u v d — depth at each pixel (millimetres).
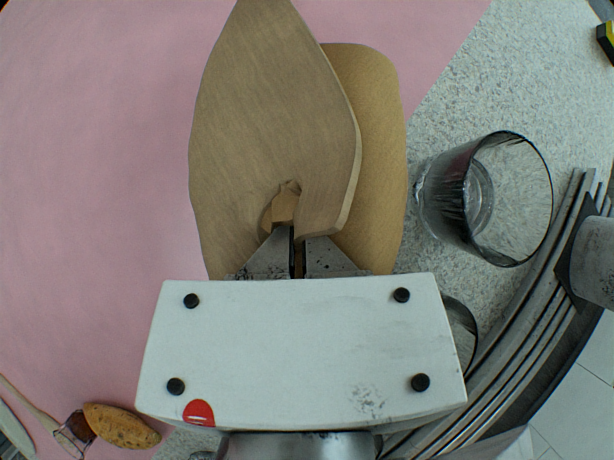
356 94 141
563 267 202
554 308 214
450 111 224
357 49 155
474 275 245
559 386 1113
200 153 151
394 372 79
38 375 241
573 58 217
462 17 209
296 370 81
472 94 223
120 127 211
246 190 154
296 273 172
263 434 70
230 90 136
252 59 126
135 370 243
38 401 248
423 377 75
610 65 217
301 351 85
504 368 224
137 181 219
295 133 137
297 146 140
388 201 142
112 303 232
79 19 184
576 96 225
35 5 162
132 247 226
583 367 1022
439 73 218
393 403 72
